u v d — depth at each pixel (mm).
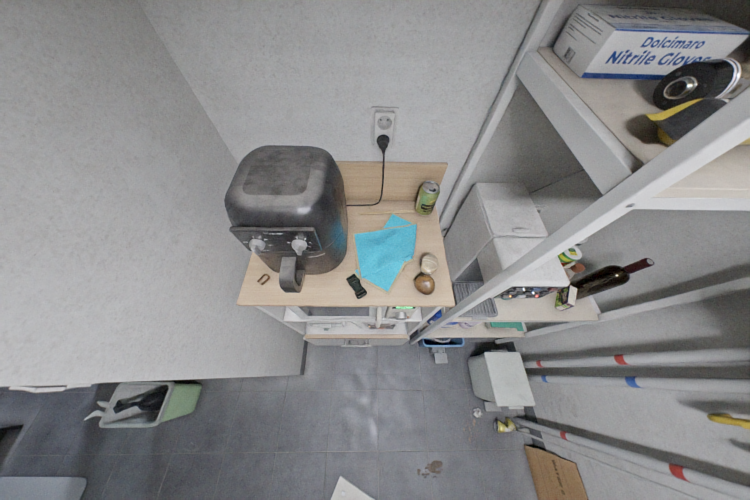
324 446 1321
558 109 367
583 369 1042
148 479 1233
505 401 1194
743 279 557
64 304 313
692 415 692
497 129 626
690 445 696
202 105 567
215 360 627
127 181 394
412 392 1469
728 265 626
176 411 1251
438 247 739
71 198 320
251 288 652
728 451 623
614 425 910
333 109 576
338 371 1521
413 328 1112
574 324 1009
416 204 783
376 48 468
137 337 413
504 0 408
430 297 651
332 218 493
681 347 718
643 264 704
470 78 517
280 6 414
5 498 1178
